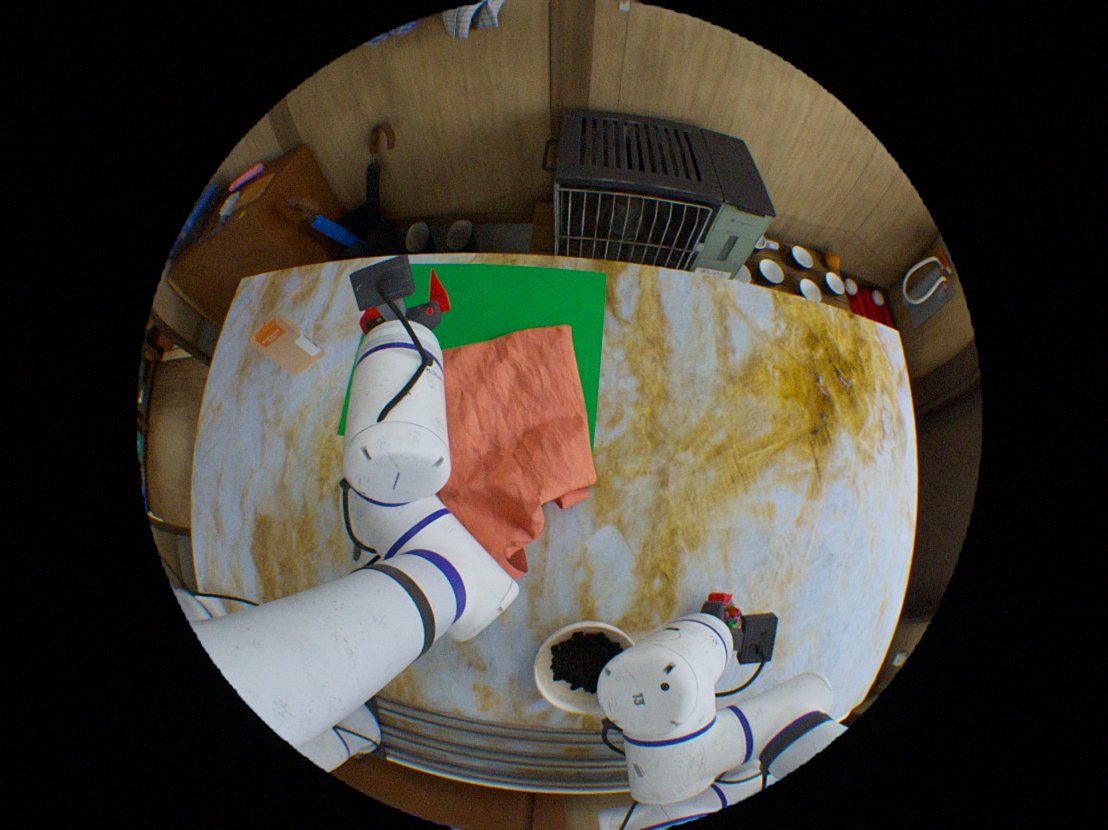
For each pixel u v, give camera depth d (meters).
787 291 1.135
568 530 0.586
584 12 0.422
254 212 0.697
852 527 0.578
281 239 0.870
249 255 0.871
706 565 0.570
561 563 0.573
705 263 0.886
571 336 0.662
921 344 1.038
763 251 1.175
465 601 0.335
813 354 0.665
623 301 0.683
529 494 0.539
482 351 0.640
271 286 0.705
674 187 0.659
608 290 0.688
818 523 0.583
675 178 0.667
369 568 0.263
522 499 0.540
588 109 0.806
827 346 0.671
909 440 0.621
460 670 0.524
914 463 0.607
